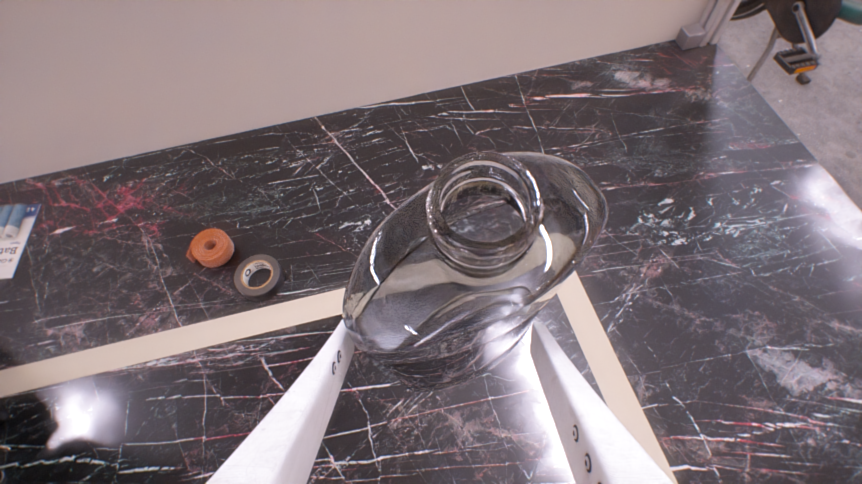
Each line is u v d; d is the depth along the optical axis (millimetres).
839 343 520
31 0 504
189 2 544
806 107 1629
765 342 525
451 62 705
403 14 620
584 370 520
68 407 530
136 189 679
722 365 515
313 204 650
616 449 90
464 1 625
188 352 555
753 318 539
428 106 729
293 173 678
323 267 601
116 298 595
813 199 611
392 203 643
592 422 98
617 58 759
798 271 564
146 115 658
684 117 691
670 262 578
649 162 654
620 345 532
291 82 668
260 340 557
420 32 649
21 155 665
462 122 709
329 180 669
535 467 476
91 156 695
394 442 494
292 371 537
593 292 565
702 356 521
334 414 511
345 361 144
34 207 671
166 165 698
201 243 604
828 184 621
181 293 593
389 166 675
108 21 540
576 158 664
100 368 551
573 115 704
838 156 1521
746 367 513
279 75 654
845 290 549
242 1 557
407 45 662
